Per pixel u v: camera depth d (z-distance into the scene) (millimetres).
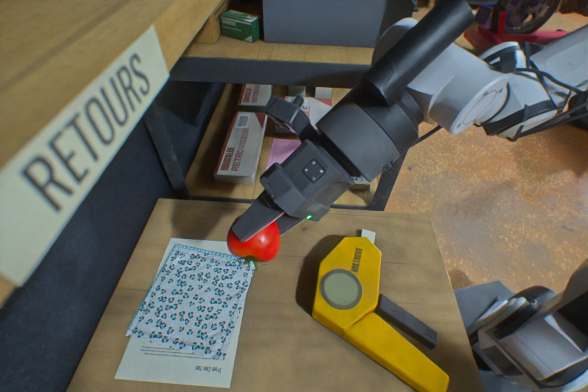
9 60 96
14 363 340
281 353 451
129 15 125
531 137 2300
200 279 524
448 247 1621
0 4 131
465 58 265
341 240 544
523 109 425
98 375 427
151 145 620
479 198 1865
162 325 472
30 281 355
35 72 91
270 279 531
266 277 533
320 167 286
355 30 473
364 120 277
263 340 463
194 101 845
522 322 714
